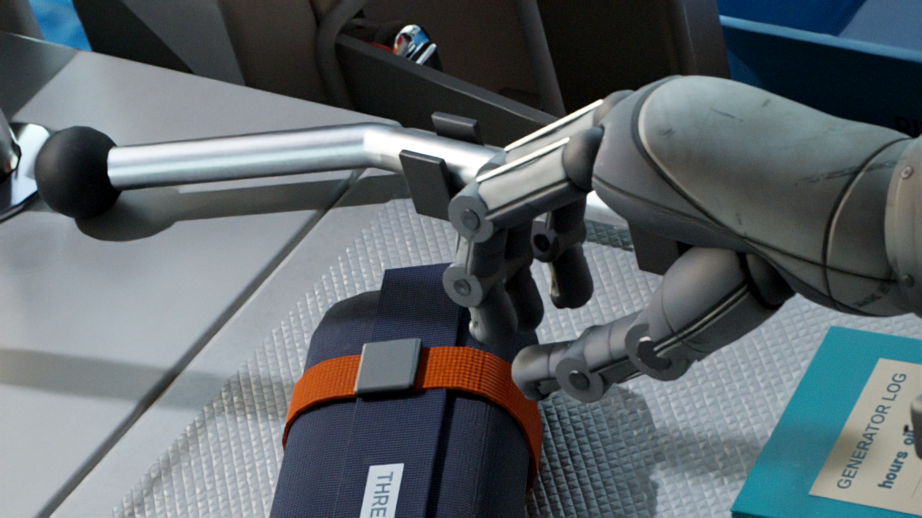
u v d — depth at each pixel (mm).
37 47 1344
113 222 1217
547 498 1008
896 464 954
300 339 1117
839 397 987
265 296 1147
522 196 787
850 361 999
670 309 765
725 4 1814
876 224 725
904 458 955
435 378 971
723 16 1726
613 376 812
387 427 961
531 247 846
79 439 1111
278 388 1098
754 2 1843
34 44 1347
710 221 744
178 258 1183
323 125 1227
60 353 1157
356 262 1144
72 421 1121
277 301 1142
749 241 740
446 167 1125
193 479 1071
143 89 1290
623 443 1018
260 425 1084
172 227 1202
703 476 993
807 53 1701
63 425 1121
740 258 745
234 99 1262
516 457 968
